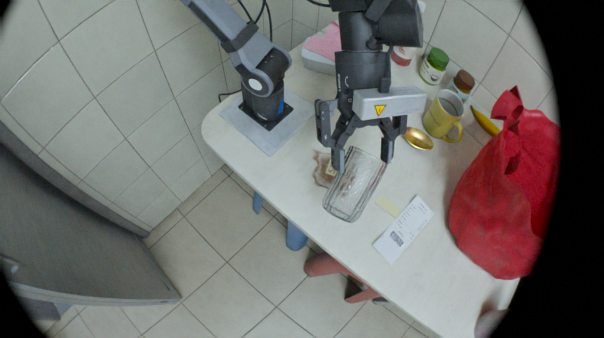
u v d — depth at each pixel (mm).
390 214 474
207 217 1227
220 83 944
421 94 267
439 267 408
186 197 1265
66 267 420
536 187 378
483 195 339
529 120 327
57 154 552
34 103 421
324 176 520
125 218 966
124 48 558
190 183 1215
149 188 988
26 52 339
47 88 436
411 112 277
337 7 282
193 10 404
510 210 266
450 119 480
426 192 491
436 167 518
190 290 1050
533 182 386
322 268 858
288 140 563
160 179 1015
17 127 403
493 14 403
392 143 369
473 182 384
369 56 290
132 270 787
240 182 1313
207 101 952
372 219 473
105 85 577
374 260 433
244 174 528
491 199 315
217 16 402
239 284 1068
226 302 1025
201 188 1301
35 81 397
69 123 542
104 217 884
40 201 476
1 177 335
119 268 700
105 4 438
